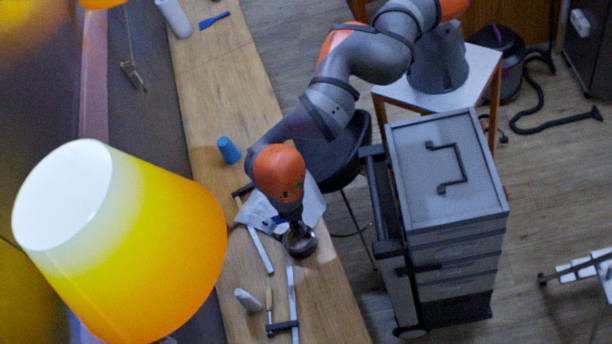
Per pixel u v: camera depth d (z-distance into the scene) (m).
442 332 2.243
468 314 2.036
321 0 3.958
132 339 0.622
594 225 2.314
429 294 1.779
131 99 1.452
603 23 2.211
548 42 2.981
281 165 1.125
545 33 2.923
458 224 1.332
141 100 1.549
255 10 4.126
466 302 1.861
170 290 0.603
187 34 2.309
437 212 1.360
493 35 2.618
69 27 1.167
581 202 2.403
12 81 0.809
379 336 2.316
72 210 0.714
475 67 1.744
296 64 3.580
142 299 0.586
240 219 1.592
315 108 1.173
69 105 1.012
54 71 0.997
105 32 1.386
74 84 1.078
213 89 2.038
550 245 2.328
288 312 1.394
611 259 1.422
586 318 2.079
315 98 1.185
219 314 1.436
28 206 0.607
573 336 2.053
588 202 2.392
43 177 0.623
